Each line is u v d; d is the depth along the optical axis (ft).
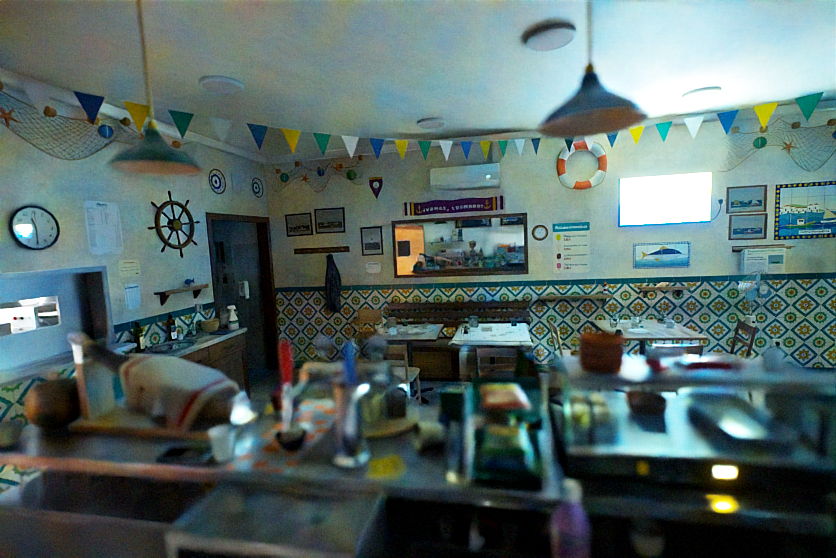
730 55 9.573
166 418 5.190
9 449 4.755
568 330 16.266
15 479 8.583
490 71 9.807
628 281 15.632
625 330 13.212
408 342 14.599
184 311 13.313
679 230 15.102
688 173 14.851
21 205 8.842
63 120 9.757
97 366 5.358
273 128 13.648
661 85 11.370
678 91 11.948
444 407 4.929
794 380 3.219
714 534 3.730
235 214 16.058
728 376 3.373
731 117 10.869
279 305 18.720
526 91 11.310
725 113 10.965
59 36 7.293
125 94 10.100
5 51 7.724
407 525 4.048
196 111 11.596
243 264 18.873
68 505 4.648
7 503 4.745
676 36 8.478
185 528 3.386
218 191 14.983
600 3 7.101
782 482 3.280
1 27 6.920
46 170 9.355
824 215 14.131
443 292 17.123
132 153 4.479
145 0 6.377
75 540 4.095
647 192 14.897
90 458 4.449
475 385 4.199
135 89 9.823
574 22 7.703
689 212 14.690
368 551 3.241
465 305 16.822
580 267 15.914
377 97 11.197
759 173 14.408
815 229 14.227
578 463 3.591
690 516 3.214
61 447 4.740
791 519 3.071
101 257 10.588
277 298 18.704
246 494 3.811
